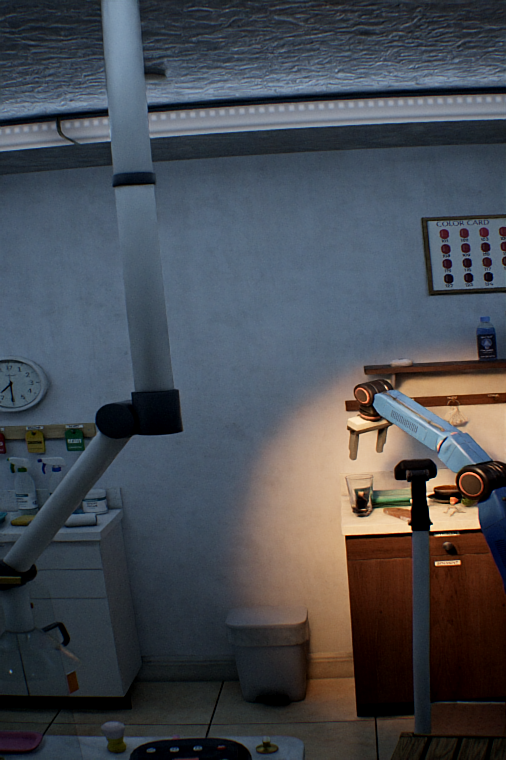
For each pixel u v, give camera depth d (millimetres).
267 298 3652
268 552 3764
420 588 2517
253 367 3685
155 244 1446
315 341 3658
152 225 1441
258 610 3642
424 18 1749
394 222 3587
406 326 3628
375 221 3591
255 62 2080
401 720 3327
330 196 3592
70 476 1544
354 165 3572
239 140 3219
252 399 3699
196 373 3703
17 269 3706
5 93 2217
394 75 2276
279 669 3545
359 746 3134
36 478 3795
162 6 1597
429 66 2182
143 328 1448
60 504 1560
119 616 3574
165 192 3633
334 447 3698
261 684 3561
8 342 3741
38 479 3795
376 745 3134
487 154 3532
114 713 3529
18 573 1626
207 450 3734
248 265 3643
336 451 3699
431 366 3468
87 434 3743
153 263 1444
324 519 3733
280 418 3700
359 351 3650
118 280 3683
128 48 1403
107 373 3727
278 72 2195
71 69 2030
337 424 3687
